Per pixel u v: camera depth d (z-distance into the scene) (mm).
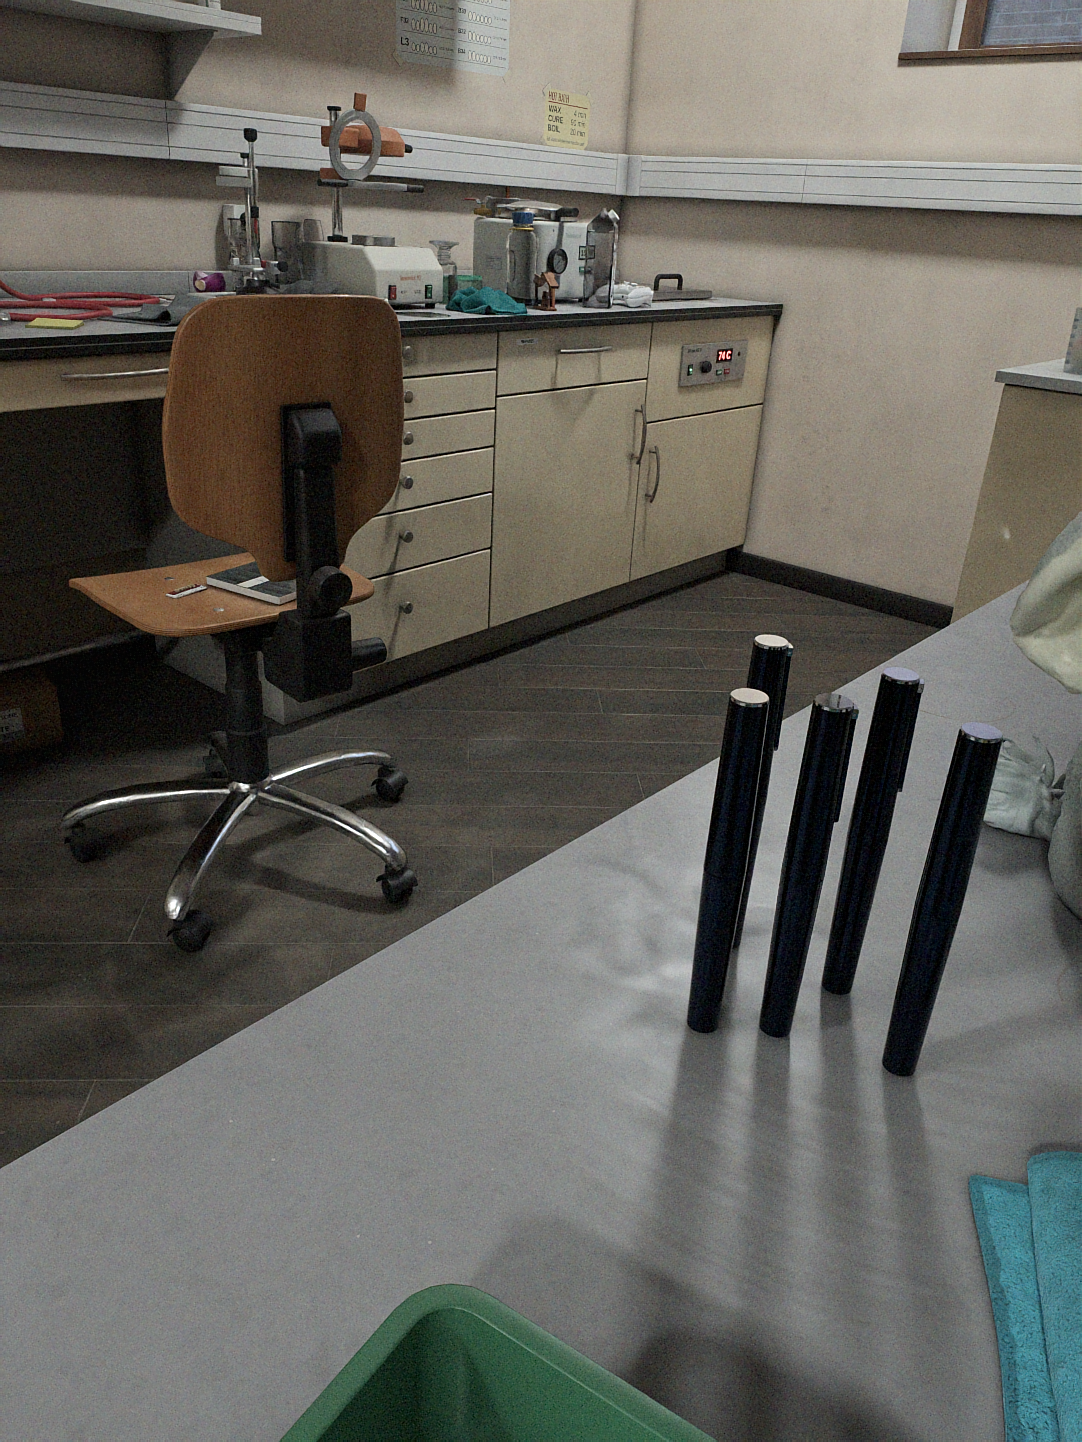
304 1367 293
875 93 2984
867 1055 415
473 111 3026
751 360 3333
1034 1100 398
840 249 3172
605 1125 377
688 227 3469
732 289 3431
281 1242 328
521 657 2907
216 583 1766
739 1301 318
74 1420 277
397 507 2427
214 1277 316
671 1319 312
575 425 2801
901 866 540
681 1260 329
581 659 2917
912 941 382
